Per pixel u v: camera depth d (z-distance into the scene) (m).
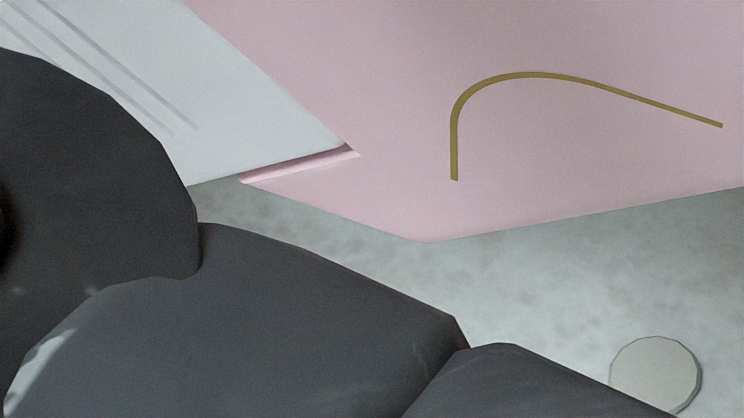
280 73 0.122
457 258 0.274
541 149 0.118
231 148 0.134
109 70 0.131
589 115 0.112
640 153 0.114
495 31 0.108
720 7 0.098
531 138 0.117
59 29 0.128
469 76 0.113
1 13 0.129
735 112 0.106
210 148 0.136
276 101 0.126
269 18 0.116
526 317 0.268
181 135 0.136
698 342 0.263
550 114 0.114
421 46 0.112
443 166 0.125
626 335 0.265
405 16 0.110
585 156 0.117
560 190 0.122
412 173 0.127
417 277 0.273
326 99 0.122
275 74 0.122
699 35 0.101
